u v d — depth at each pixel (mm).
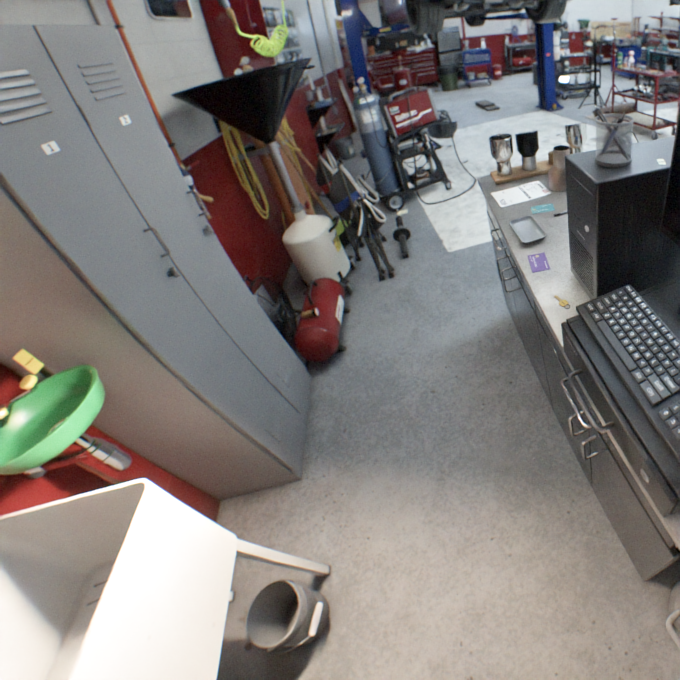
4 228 336
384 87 7084
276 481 1034
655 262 892
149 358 614
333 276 2019
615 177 709
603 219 741
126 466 516
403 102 2825
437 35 8359
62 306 447
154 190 733
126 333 558
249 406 953
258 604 614
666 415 517
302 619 615
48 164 406
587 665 702
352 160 4305
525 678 663
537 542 1037
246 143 1966
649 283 923
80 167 485
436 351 1791
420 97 2916
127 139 638
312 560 853
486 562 961
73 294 456
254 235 1906
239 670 525
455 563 945
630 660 713
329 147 4048
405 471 1220
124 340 560
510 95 7301
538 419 1490
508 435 1413
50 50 406
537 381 1667
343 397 1481
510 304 1757
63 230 429
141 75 964
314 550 884
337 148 4240
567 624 805
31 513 284
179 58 1263
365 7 7446
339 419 1376
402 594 827
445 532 1035
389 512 1065
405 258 2488
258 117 1398
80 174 484
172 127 1205
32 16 516
